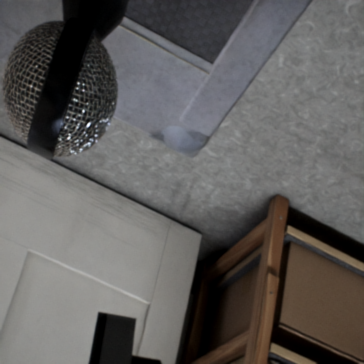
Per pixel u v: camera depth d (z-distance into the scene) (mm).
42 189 1688
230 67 332
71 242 1668
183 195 1711
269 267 1498
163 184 1692
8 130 1675
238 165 1536
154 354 1652
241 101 1348
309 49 1183
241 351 1514
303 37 1164
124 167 1674
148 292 1707
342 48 1161
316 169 1469
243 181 1585
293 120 1354
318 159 1438
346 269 1603
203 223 1804
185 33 324
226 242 1858
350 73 1205
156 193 1738
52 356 1559
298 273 1538
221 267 1832
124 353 98
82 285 1654
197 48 330
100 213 1732
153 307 1697
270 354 1419
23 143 1708
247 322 1644
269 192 1594
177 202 1748
